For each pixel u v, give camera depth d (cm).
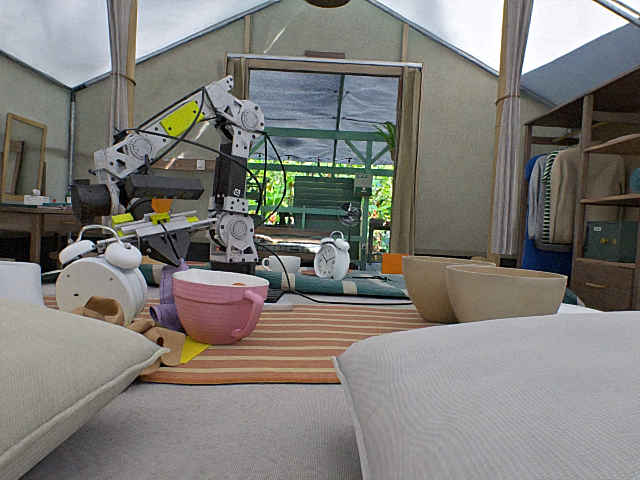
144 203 79.6
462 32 371.5
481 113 402.7
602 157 311.2
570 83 359.7
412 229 379.7
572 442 13.9
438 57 401.3
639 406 15.2
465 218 405.2
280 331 74.9
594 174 313.3
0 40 303.5
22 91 336.7
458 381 22.2
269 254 685.0
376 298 116.8
